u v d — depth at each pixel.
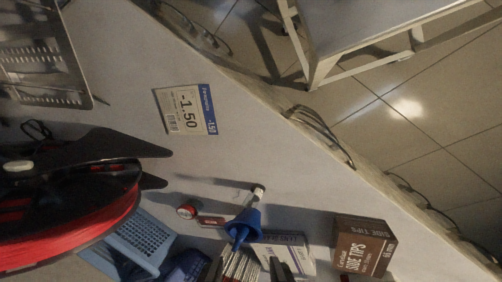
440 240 0.218
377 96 0.833
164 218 0.392
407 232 0.227
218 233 0.356
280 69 0.902
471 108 0.752
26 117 0.369
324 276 0.319
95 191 0.184
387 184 0.545
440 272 0.240
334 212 0.247
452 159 0.860
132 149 0.257
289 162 0.231
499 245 0.985
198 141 0.261
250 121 0.220
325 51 0.164
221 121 0.233
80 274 0.399
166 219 0.392
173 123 0.254
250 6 0.817
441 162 0.880
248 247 0.348
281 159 0.233
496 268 0.442
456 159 0.855
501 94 0.705
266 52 0.885
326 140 0.488
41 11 0.237
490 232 0.967
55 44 0.256
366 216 0.234
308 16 0.156
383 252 0.205
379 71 0.786
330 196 0.236
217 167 0.273
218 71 0.203
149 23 0.201
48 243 0.153
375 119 0.879
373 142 0.931
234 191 0.287
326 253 0.290
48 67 0.282
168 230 0.394
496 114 0.737
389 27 0.144
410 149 0.894
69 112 0.319
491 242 0.990
